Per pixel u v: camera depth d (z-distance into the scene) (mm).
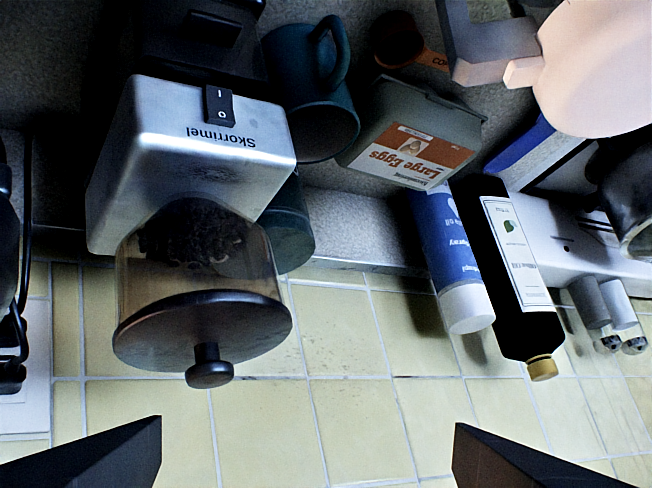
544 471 99
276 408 623
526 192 922
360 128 611
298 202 593
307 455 615
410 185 696
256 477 577
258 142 439
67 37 527
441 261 752
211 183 444
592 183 960
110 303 588
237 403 604
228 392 605
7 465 94
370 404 686
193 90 435
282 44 547
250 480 573
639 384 972
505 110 730
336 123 585
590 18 371
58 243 591
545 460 105
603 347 889
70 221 587
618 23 360
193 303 372
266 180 454
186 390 583
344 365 694
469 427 125
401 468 665
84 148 529
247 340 427
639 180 823
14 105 579
